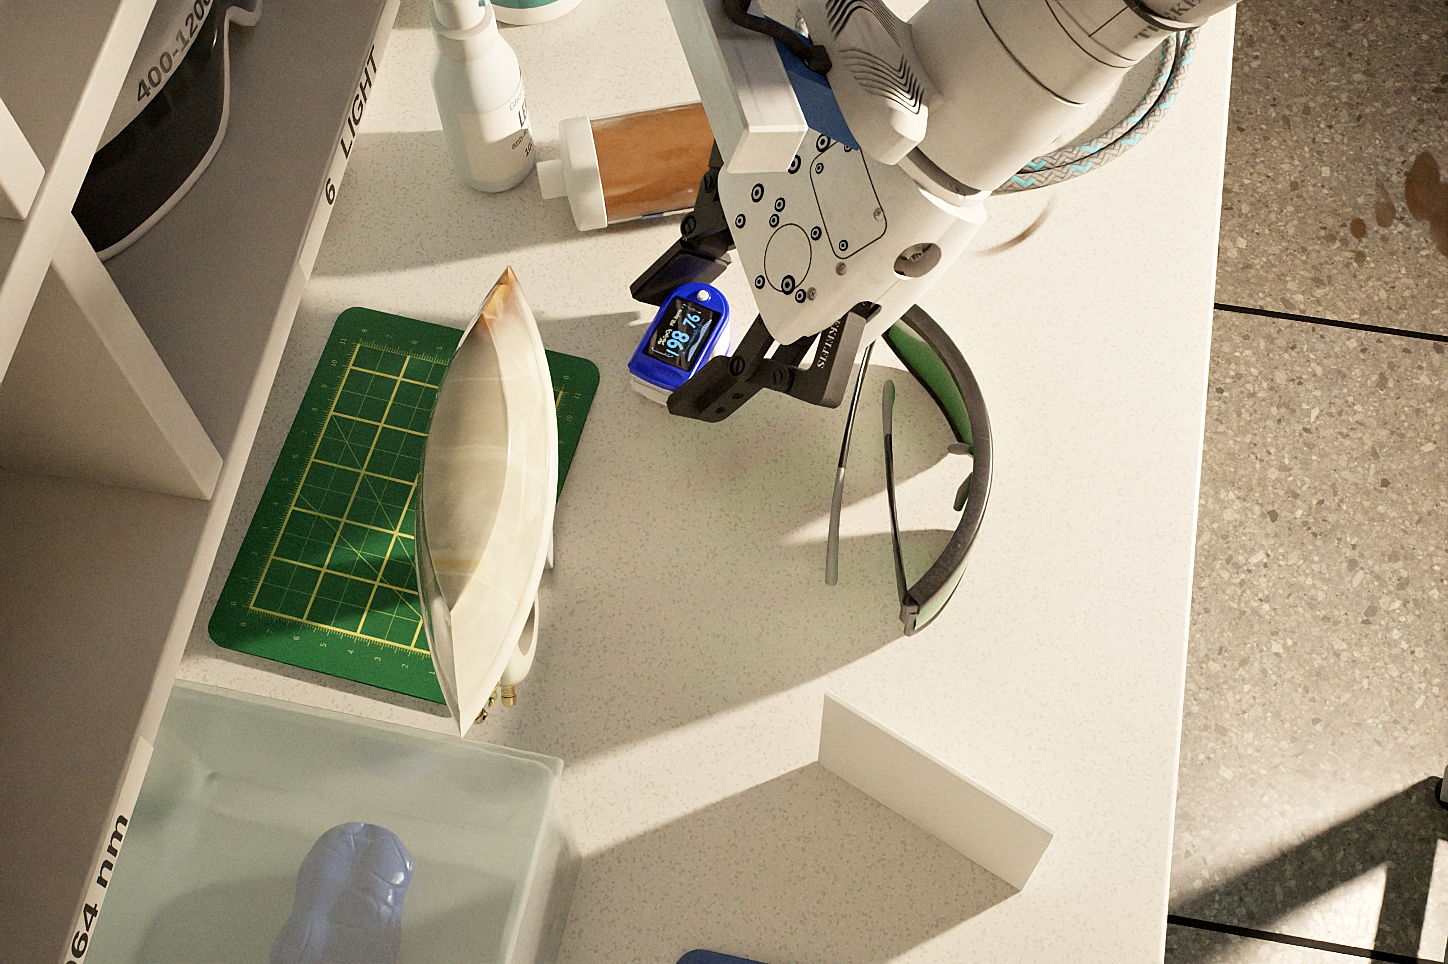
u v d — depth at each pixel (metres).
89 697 0.427
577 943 0.728
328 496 0.815
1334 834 1.650
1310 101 2.009
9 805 0.416
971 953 0.724
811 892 0.736
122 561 0.442
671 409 0.801
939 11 0.686
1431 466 1.811
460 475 0.631
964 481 0.789
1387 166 1.969
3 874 0.409
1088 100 0.689
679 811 0.751
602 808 0.752
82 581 0.440
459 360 0.645
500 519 0.628
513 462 0.635
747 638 0.784
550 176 0.849
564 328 0.854
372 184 0.892
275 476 0.819
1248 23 2.058
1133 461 0.818
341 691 0.777
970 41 0.674
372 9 0.516
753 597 0.792
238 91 0.504
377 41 0.516
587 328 0.854
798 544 0.803
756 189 0.765
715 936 0.728
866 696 0.772
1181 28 0.654
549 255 0.872
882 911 0.732
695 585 0.795
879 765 0.709
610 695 0.774
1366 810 1.659
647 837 0.747
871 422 0.829
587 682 0.777
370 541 0.804
